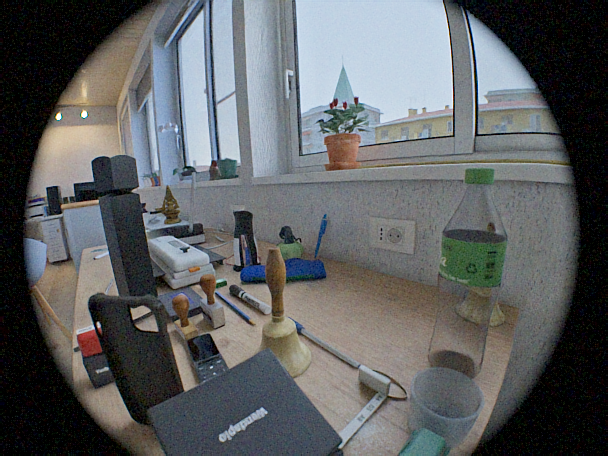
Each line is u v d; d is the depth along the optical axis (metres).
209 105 1.551
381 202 0.588
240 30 0.871
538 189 0.357
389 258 0.600
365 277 0.584
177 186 1.710
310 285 0.554
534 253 0.377
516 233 0.395
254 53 0.896
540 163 0.350
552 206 0.344
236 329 0.398
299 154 1.023
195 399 0.168
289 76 0.976
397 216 0.564
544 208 0.354
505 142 0.527
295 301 0.484
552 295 0.359
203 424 0.155
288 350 0.298
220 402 0.171
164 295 0.491
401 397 0.247
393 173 0.536
